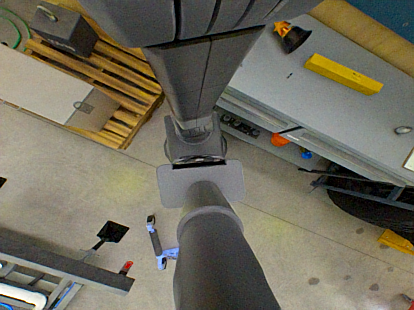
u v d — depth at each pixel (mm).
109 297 1422
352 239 1652
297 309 1628
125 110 1332
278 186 1535
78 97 887
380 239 1674
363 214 1079
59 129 1307
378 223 1011
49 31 963
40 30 959
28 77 856
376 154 614
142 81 1214
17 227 1313
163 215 1434
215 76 121
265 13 55
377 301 1726
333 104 584
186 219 102
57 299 969
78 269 895
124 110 1331
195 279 50
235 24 61
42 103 870
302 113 573
